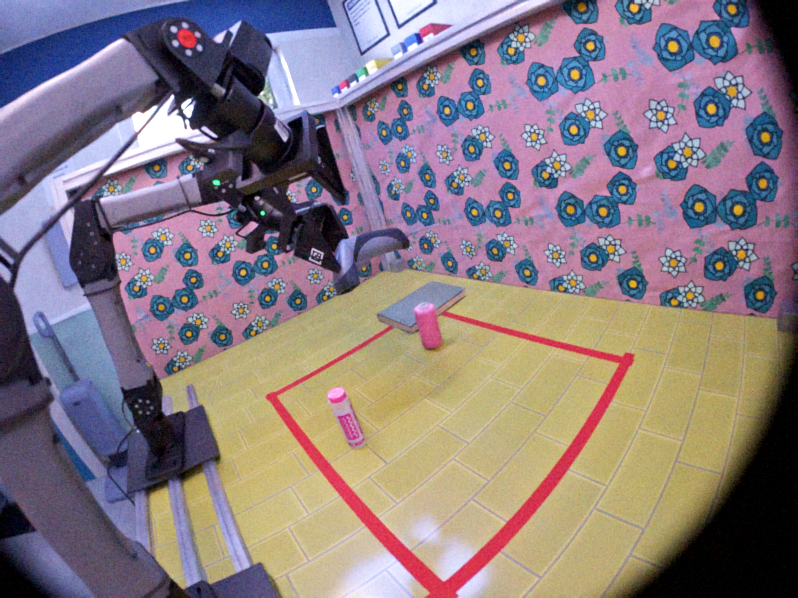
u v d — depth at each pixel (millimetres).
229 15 1832
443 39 653
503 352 558
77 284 1474
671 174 389
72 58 1401
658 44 332
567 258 624
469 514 285
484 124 695
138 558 134
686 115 336
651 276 464
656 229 438
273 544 305
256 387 702
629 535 166
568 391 402
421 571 232
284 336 929
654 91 369
